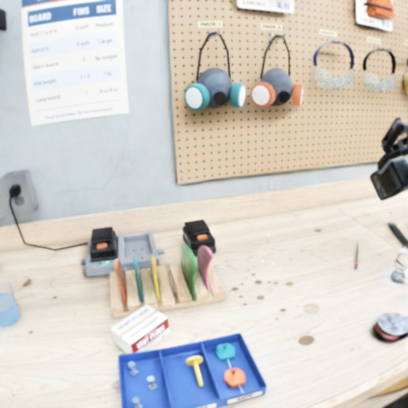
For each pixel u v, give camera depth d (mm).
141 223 1006
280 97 885
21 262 857
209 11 825
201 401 457
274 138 1024
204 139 965
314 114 1030
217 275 803
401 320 552
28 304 682
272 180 1108
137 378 502
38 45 754
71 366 520
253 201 1084
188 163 980
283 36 823
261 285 756
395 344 525
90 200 965
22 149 850
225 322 642
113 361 540
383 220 1034
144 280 735
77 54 797
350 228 998
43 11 721
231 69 906
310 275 779
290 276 782
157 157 974
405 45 1023
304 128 1039
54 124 853
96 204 975
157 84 893
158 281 732
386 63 1031
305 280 761
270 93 866
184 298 677
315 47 943
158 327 583
